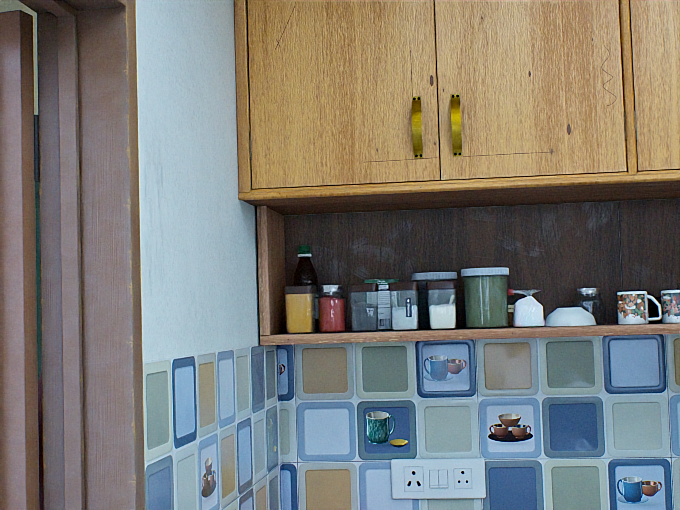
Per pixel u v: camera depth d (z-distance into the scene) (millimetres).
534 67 2240
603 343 2581
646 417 2560
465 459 2600
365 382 2652
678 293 2335
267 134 2305
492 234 2632
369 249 2669
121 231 1543
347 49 2293
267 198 2291
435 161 2255
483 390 2612
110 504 1522
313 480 2654
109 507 1522
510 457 2595
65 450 1522
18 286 1519
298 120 2298
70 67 1554
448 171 2250
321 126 2291
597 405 2575
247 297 2354
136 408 1535
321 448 2657
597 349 2582
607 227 2597
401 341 2644
